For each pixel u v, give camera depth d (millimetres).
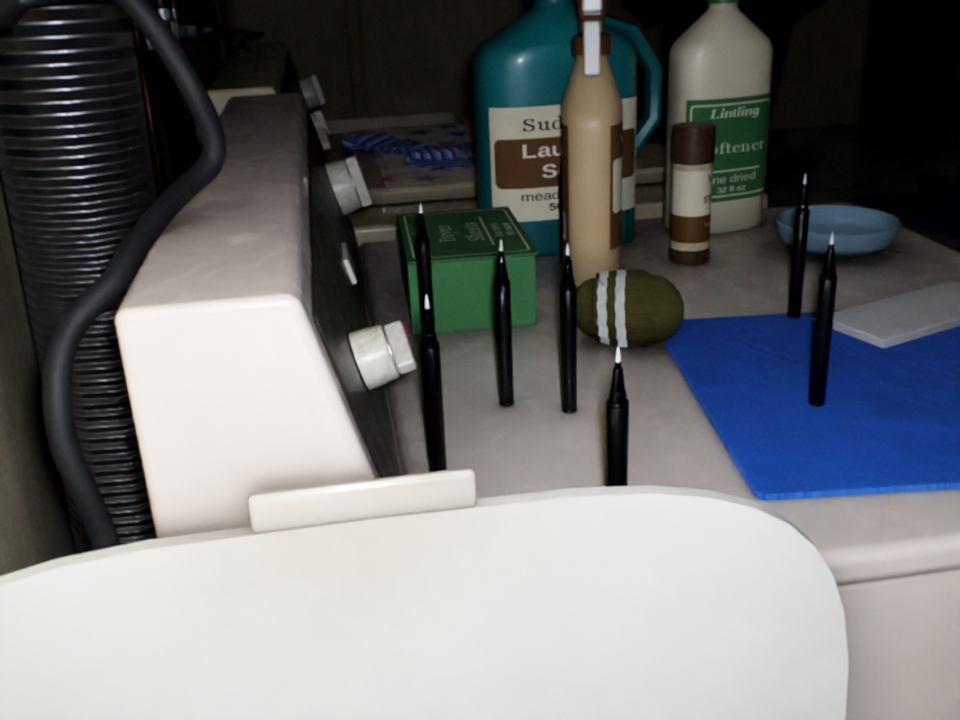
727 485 583
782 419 650
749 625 497
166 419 426
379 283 968
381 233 1176
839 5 3300
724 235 1073
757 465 595
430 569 458
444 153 1387
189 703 459
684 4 3175
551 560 467
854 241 946
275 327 419
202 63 2191
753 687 510
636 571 477
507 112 972
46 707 448
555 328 834
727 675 505
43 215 670
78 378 715
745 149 1053
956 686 563
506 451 634
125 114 675
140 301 416
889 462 592
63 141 652
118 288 488
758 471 589
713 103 1022
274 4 3014
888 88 3420
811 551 490
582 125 866
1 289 730
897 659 548
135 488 758
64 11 629
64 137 652
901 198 1877
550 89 968
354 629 461
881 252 993
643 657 493
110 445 740
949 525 534
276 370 426
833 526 538
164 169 1237
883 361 731
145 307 411
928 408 656
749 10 3157
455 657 475
